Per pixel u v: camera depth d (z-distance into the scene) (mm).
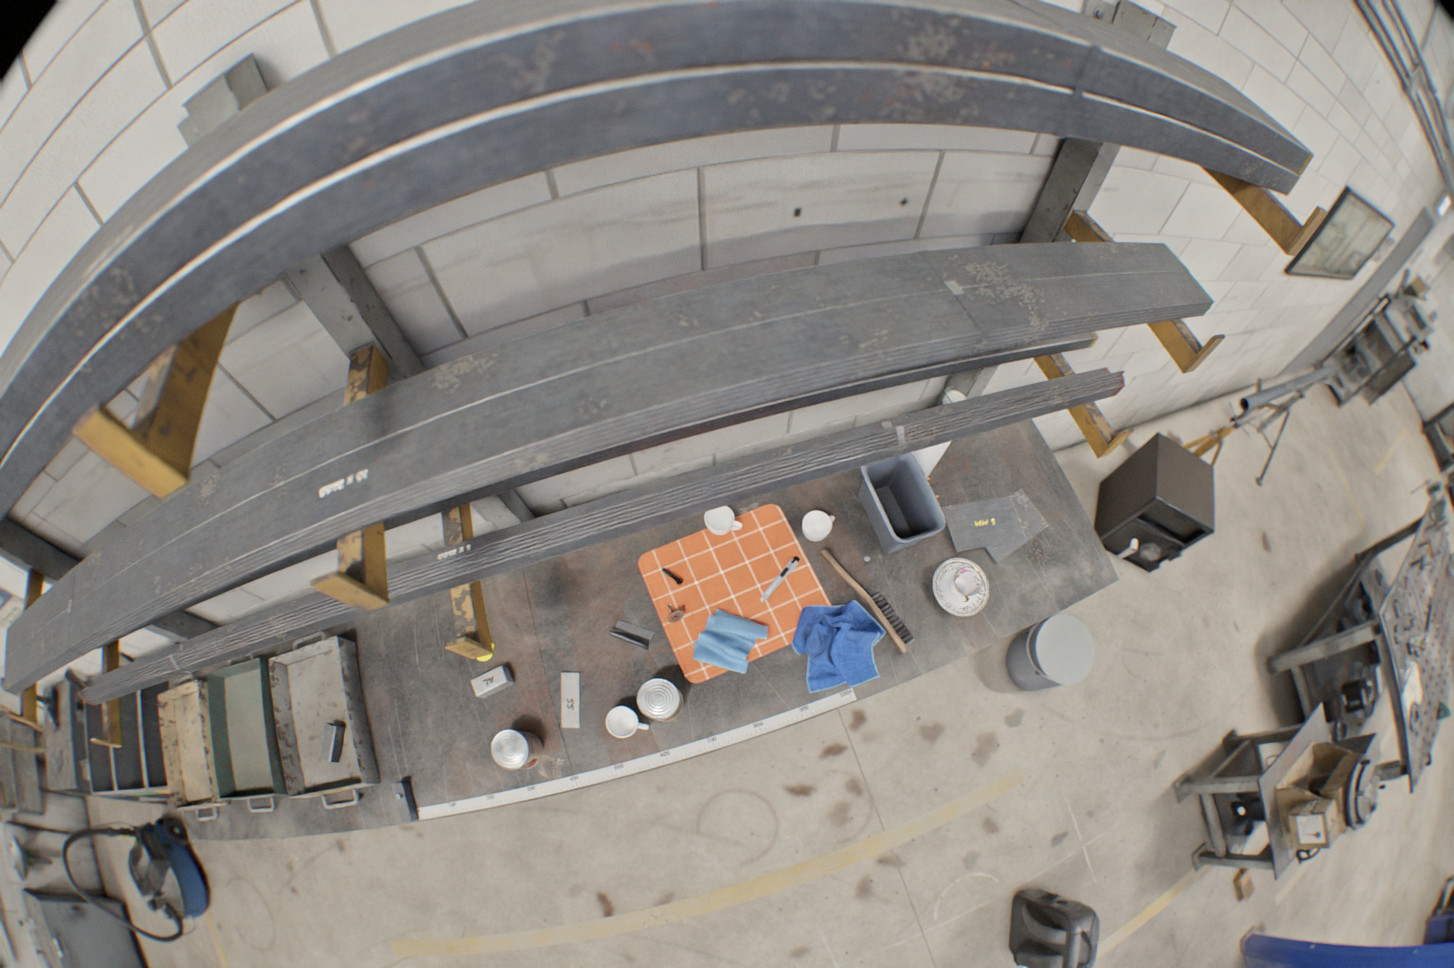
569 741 1039
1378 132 503
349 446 485
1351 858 1371
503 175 262
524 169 265
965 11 222
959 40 243
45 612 353
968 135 685
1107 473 2368
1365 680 1546
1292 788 1137
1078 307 599
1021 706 1920
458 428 494
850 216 808
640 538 1225
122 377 206
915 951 1532
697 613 1157
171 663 626
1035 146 721
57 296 137
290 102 179
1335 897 1282
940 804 1772
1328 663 1705
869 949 1542
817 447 818
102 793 790
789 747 1859
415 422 497
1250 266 1250
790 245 836
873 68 261
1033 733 1875
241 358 568
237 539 436
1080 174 709
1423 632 1127
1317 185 828
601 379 519
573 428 495
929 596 1187
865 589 1191
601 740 1044
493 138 237
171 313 203
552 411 503
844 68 258
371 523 489
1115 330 1442
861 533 1244
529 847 1664
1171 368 1911
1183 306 639
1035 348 962
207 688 961
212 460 694
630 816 1738
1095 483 2341
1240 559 2198
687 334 545
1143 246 690
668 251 771
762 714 1078
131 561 413
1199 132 322
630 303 845
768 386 538
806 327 553
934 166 738
